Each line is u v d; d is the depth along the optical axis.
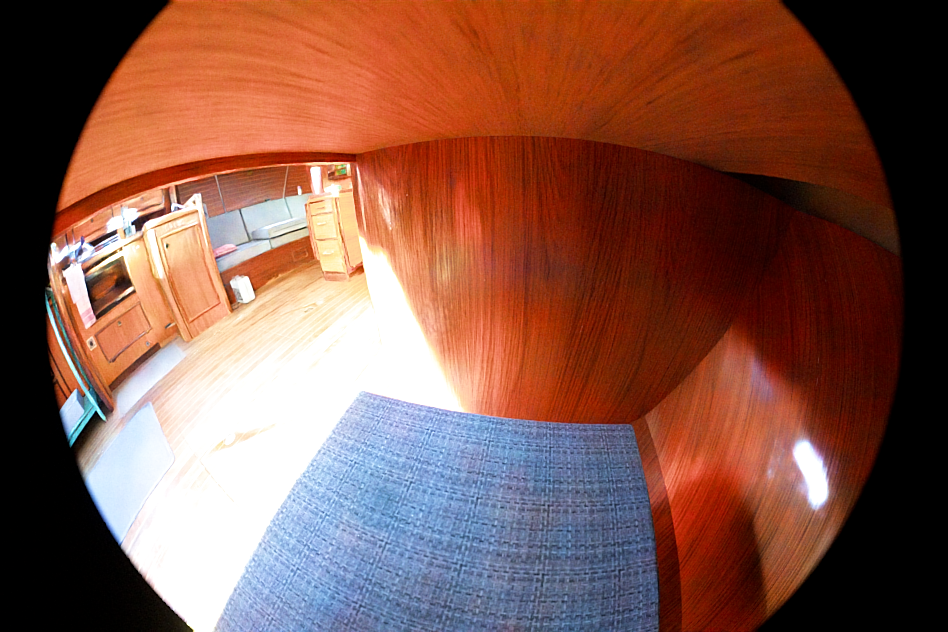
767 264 0.202
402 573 0.086
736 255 0.218
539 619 0.058
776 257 0.188
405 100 0.115
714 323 0.270
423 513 0.127
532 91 0.106
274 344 1.072
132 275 0.579
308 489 0.128
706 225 0.218
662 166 0.206
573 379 0.370
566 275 0.296
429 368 0.421
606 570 0.079
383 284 0.358
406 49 0.059
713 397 0.249
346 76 0.070
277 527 0.091
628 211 0.242
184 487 0.269
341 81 0.073
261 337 1.123
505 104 0.132
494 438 0.186
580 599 0.065
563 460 0.162
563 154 0.231
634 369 0.338
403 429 0.193
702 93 0.053
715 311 0.262
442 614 0.063
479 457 0.170
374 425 0.194
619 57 0.053
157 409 0.458
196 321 1.064
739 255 0.216
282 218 2.466
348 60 0.057
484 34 0.052
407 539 0.109
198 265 1.049
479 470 0.160
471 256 0.310
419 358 0.414
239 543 0.064
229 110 0.053
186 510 0.207
